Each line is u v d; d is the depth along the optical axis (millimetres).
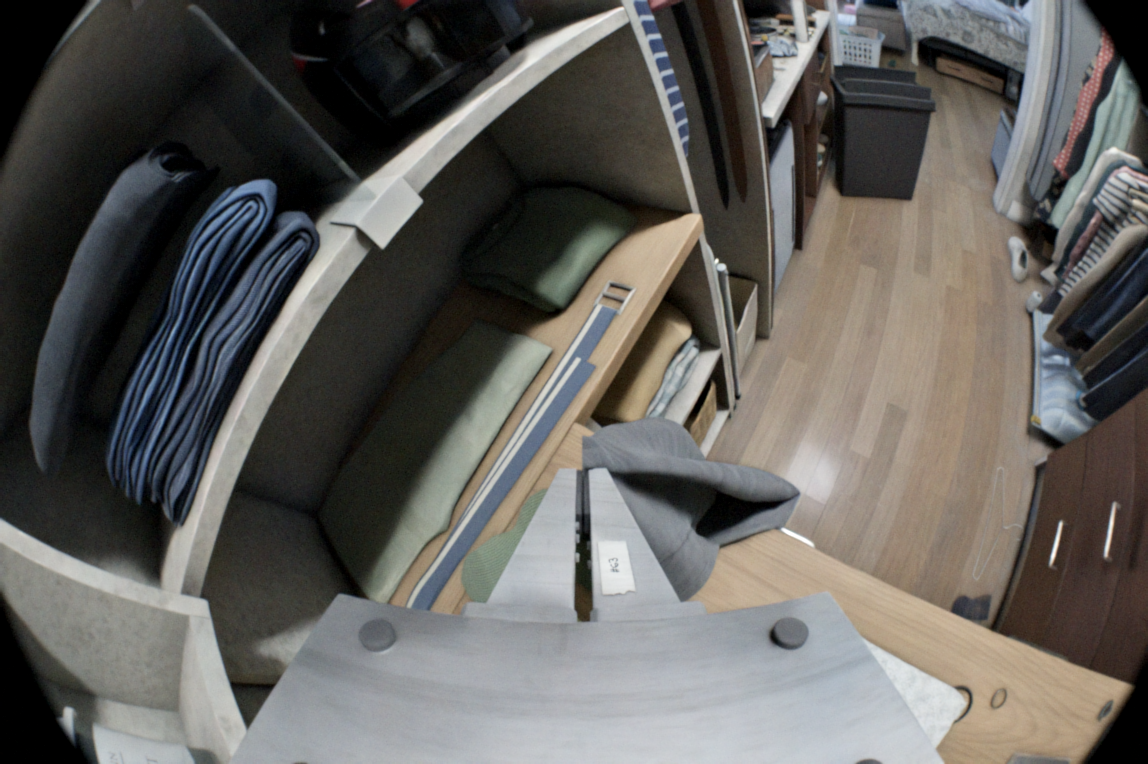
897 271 1202
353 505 535
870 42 1603
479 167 631
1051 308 740
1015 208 914
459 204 635
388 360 644
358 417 630
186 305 155
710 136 690
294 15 156
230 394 190
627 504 168
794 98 854
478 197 659
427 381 581
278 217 222
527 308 573
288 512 521
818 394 1171
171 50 94
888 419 1024
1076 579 262
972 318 978
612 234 544
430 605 414
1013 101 1108
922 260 1163
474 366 548
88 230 68
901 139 1037
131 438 135
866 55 1740
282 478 529
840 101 1063
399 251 583
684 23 464
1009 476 718
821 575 278
